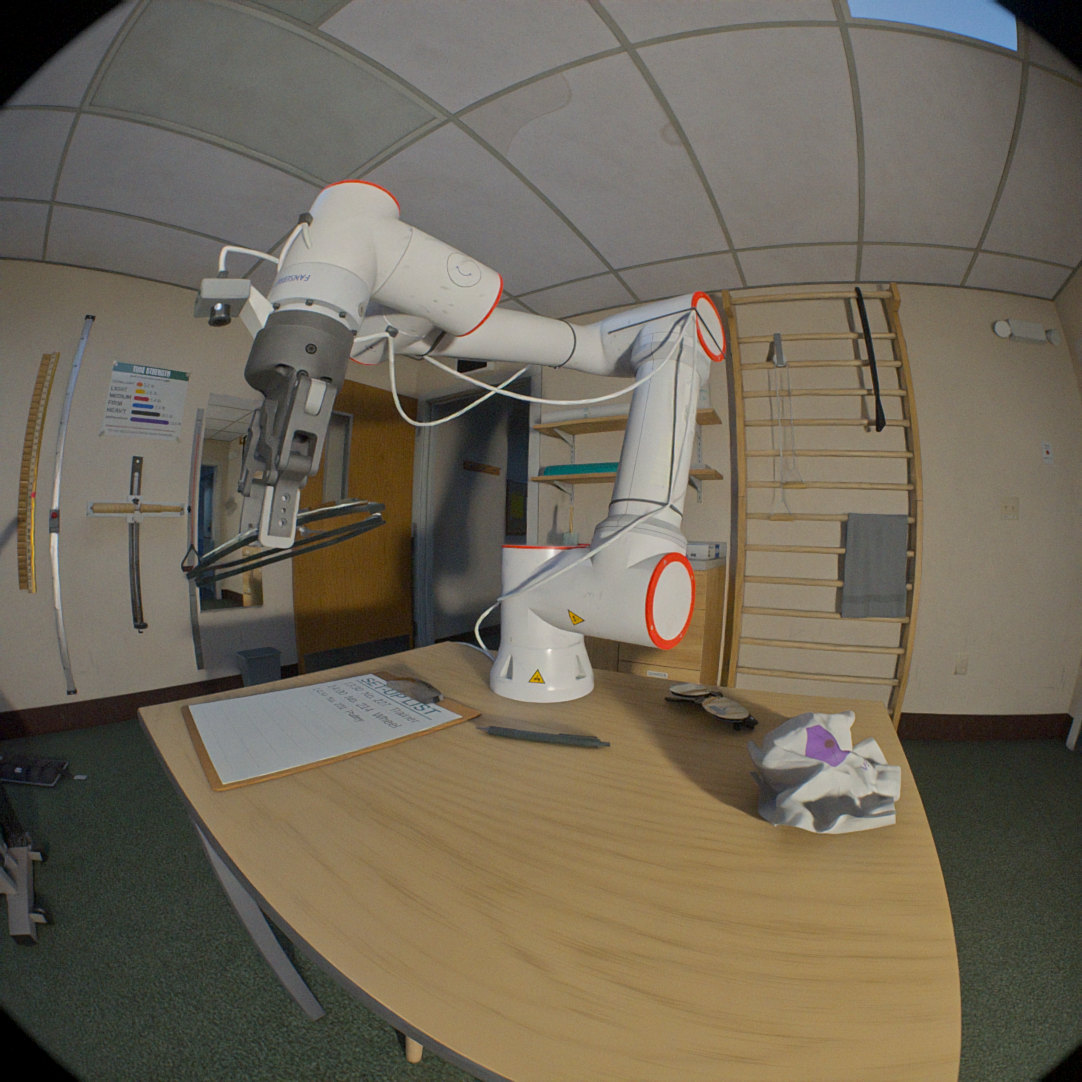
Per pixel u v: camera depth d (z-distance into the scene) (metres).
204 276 1.487
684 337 0.543
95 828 0.683
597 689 0.617
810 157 0.902
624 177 1.206
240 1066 0.200
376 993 0.122
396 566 2.958
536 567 0.567
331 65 0.521
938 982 0.081
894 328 1.507
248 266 1.530
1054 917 0.302
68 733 1.110
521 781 0.360
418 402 3.137
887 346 1.619
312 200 1.180
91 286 1.032
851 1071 0.051
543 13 0.441
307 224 0.230
